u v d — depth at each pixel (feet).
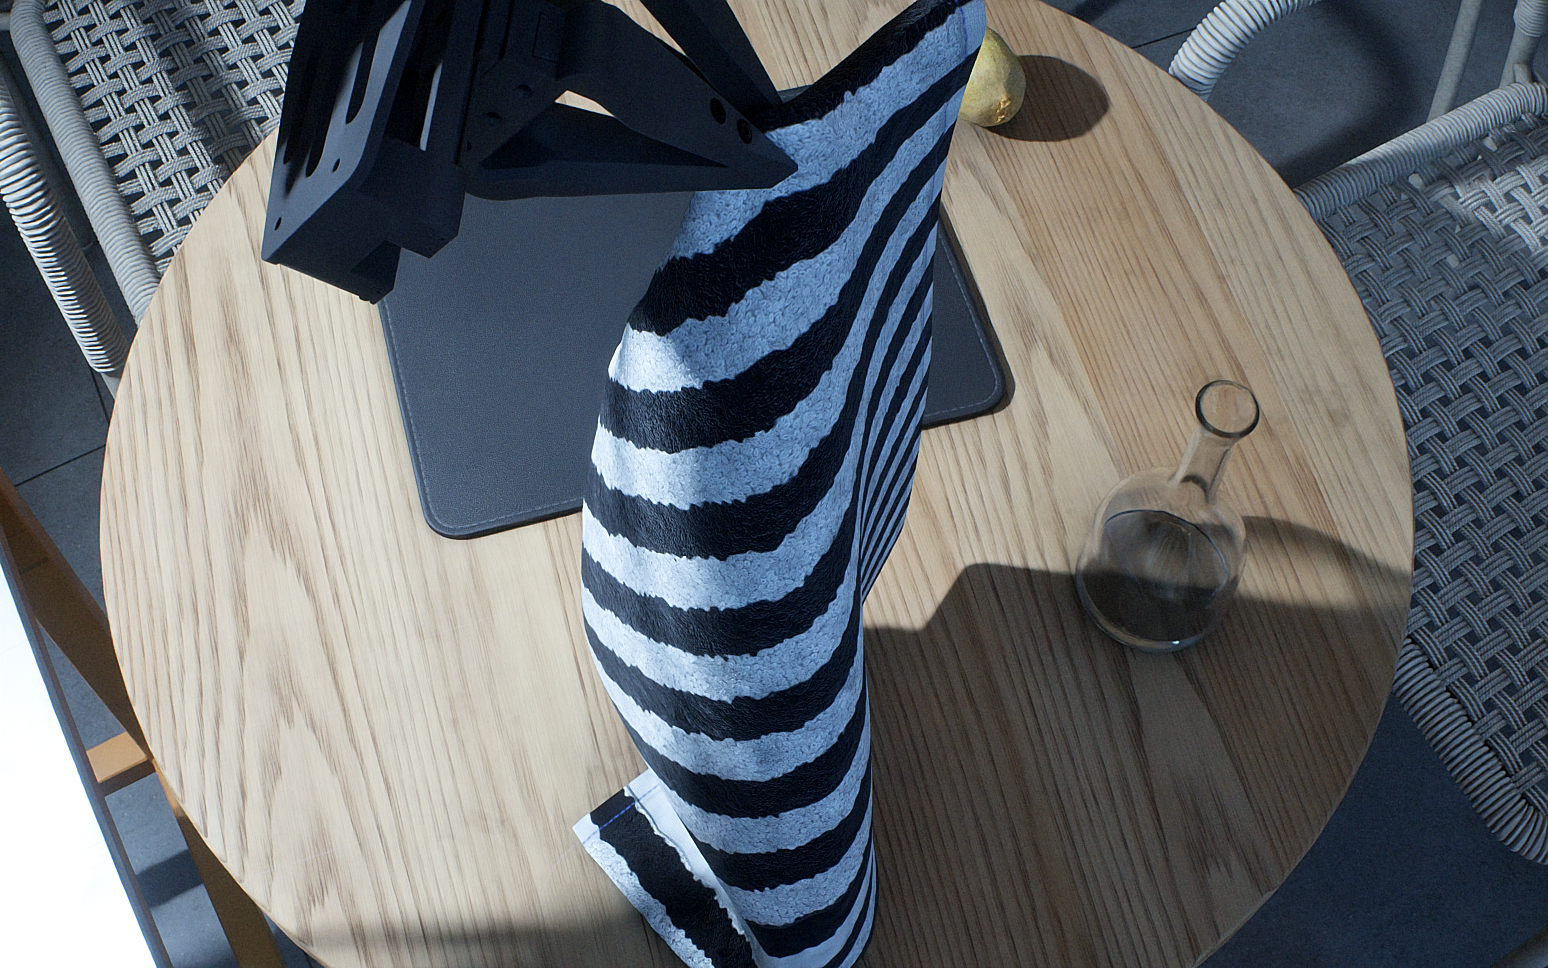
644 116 1.246
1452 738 3.566
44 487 5.569
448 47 1.163
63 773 2.831
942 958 2.468
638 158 1.347
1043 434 2.748
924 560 2.679
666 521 1.795
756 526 1.717
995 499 2.711
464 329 2.831
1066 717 2.585
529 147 1.319
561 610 2.669
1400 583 2.642
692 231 1.495
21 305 5.825
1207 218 2.886
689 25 1.325
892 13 3.058
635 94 1.221
